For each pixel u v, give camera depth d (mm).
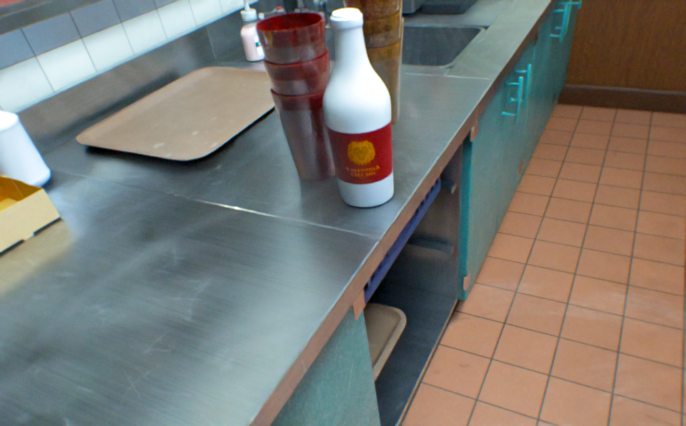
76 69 1052
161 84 1200
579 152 2379
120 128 1042
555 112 2725
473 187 1279
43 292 654
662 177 2150
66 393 521
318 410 712
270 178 823
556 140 2489
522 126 1752
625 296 1650
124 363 545
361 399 869
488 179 1427
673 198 2029
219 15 1374
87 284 658
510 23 1326
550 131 2567
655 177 2156
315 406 700
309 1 1560
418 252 1460
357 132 642
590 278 1730
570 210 2038
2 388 536
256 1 1431
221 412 484
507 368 1480
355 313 752
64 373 543
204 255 680
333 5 1535
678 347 1475
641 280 1698
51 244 739
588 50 2576
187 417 484
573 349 1508
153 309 607
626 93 2616
